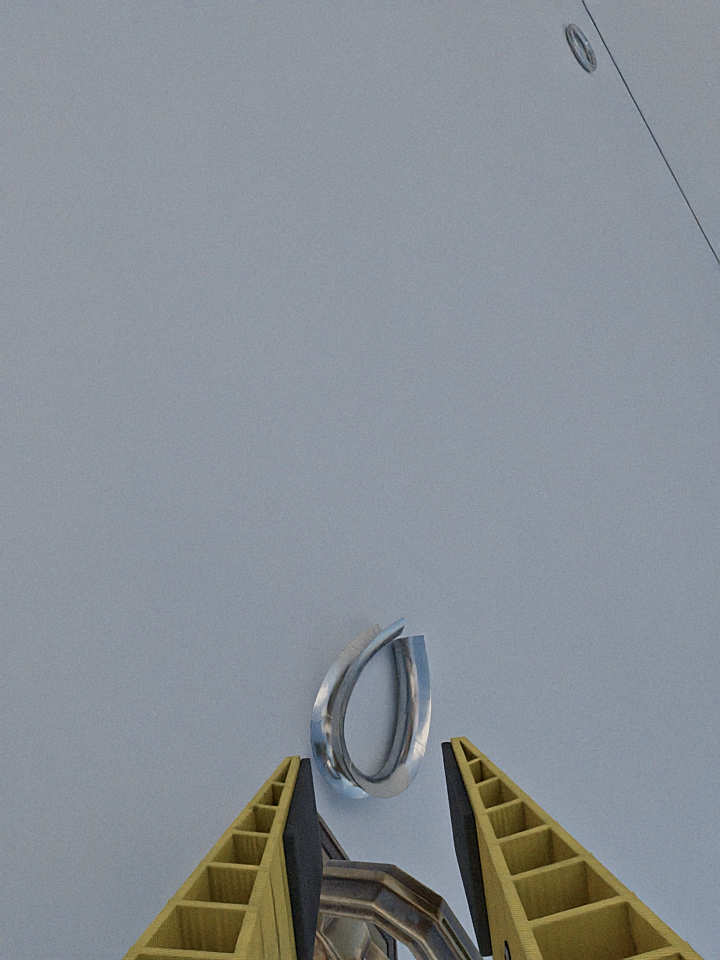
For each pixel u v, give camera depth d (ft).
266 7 0.984
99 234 0.661
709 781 1.157
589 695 0.991
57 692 0.505
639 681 1.104
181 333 0.691
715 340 2.091
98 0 0.760
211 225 0.769
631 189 1.984
